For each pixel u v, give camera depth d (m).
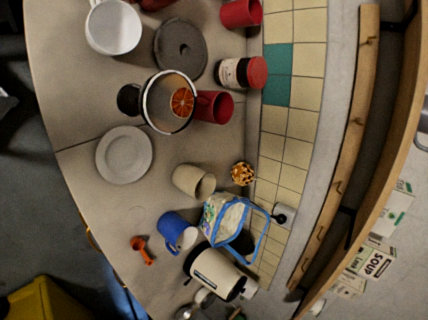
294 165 0.593
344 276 0.468
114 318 1.609
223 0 0.416
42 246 0.952
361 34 0.303
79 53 0.246
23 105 0.713
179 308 0.761
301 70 0.462
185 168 0.470
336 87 0.416
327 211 0.538
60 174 0.970
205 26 0.409
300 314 0.543
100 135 0.321
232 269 0.603
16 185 0.776
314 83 0.450
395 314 0.399
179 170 0.473
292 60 0.472
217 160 0.613
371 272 0.367
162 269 0.575
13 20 0.432
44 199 0.922
